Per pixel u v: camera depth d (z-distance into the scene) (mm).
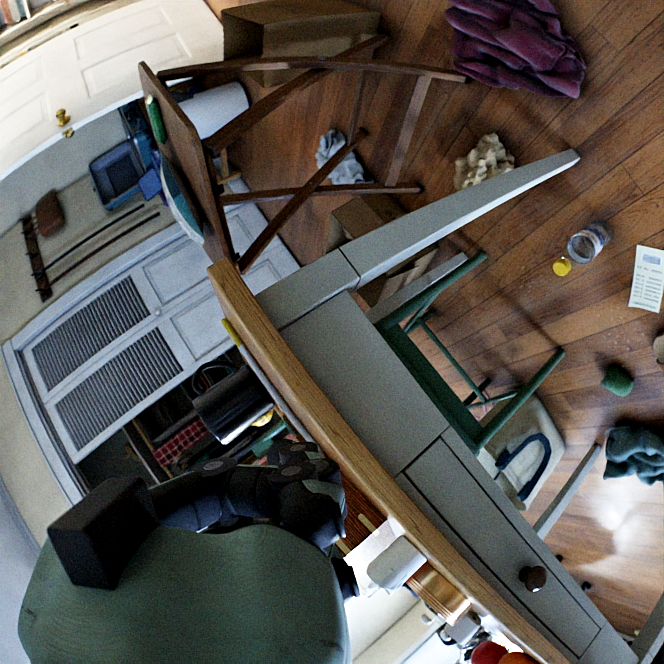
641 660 388
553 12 436
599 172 628
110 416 1580
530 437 1141
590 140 598
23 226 1434
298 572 78
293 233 2051
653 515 1084
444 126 837
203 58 1122
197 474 127
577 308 889
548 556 374
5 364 1255
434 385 849
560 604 363
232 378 438
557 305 937
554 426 1249
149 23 980
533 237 863
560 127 626
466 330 1336
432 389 844
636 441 896
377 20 715
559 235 801
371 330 361
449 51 670
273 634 58
